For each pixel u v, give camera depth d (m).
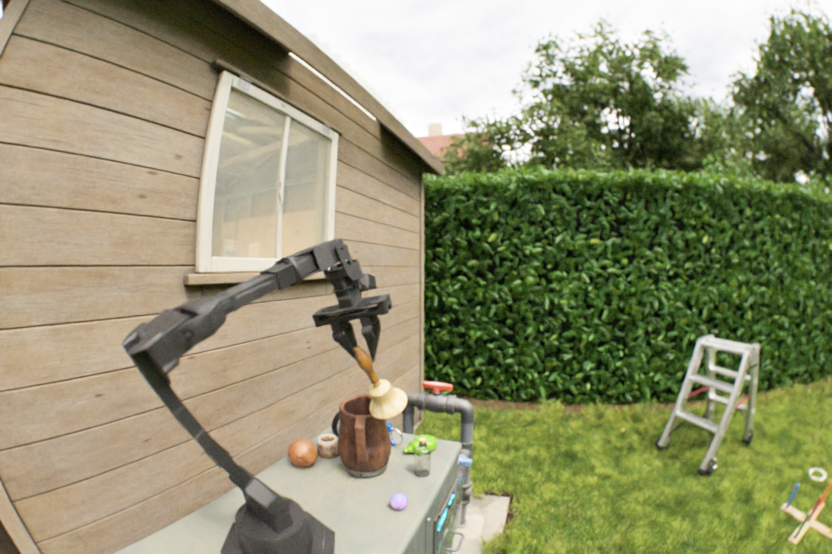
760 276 1.872
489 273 2.836
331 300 1.351
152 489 0.506
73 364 0.387
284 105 0.985
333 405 1.339
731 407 1.147
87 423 0.390
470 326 2.923
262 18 0.693
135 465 0.483
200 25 0.609
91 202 0.438
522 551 1.004
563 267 2.623
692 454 1.354
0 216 0.219
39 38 0.185
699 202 2.106
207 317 0.306
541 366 2.655
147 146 0.560
